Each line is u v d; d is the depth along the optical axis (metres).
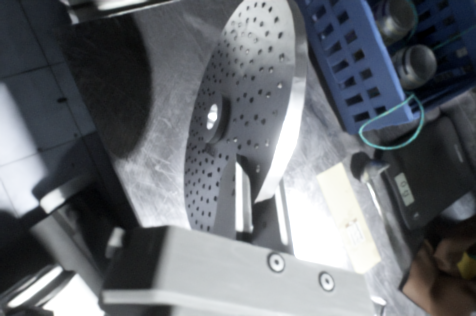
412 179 0.504
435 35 0.489
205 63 0.416
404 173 0.499
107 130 0.365
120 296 0.081
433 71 0.392
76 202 0.904
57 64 1.113
